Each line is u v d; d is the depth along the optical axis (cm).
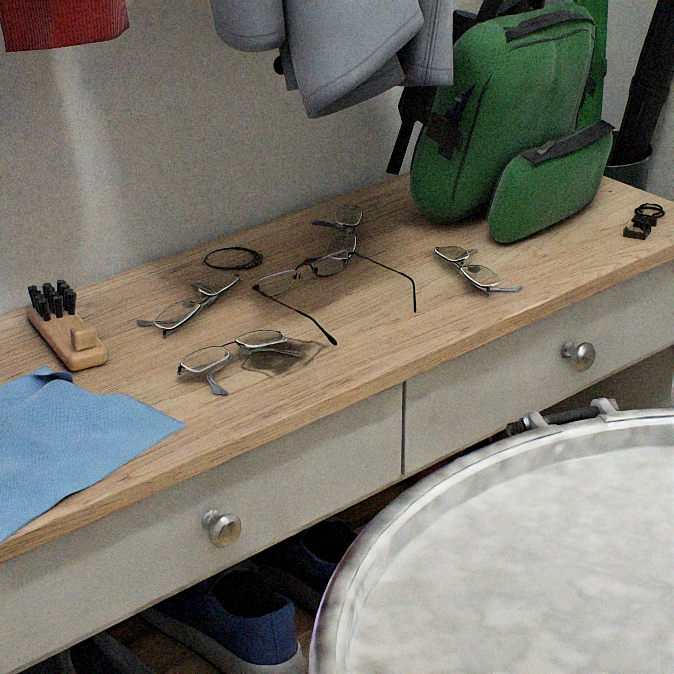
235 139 182.4
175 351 160.2
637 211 190.0
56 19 143.4
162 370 156.9
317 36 141.9
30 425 146.3
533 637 80.7
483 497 91.7
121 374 156.2
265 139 185.5
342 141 193.9
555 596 83.6
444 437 169.0
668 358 198.4
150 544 145.5
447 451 170.2
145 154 174.6
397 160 186.4
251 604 177.5
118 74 168.4
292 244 182.3
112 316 166.9
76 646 175.6
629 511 90.4
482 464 91.5
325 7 140.9
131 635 179.5
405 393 162.2
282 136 187.0
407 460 166.2
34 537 134.0
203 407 150.6
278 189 189.7
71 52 163.5
